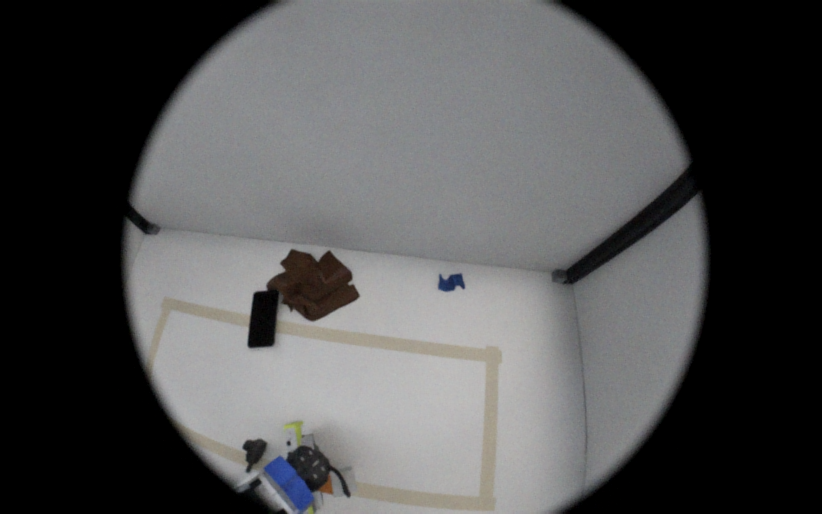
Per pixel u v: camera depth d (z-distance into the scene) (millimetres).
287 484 264
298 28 231
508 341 594
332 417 511
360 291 635
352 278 633
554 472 471
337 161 405
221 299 610
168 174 462
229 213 584
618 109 267
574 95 265
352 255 678
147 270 633
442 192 445
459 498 451
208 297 611
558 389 548
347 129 348
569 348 590
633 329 435
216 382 524
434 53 249
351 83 287
